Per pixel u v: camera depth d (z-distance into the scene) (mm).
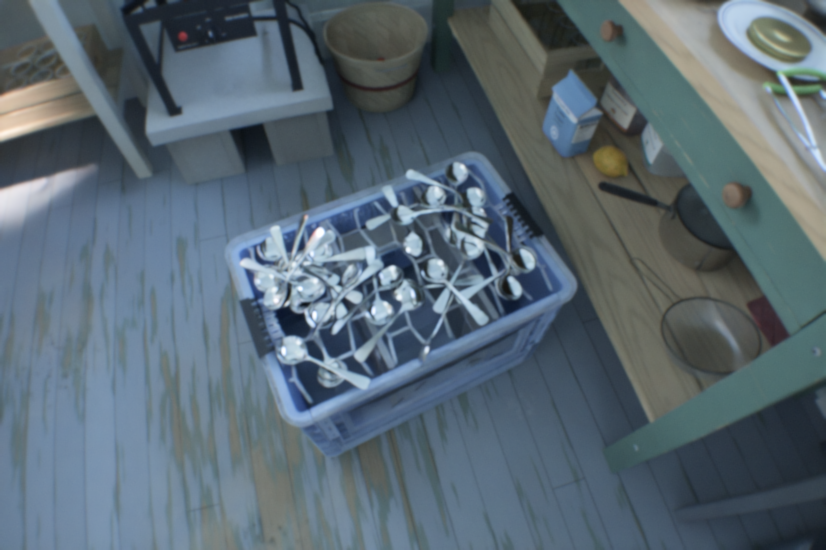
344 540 1046
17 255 1376
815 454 1156
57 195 1493
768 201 548
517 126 1377
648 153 1283
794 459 1150
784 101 522
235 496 1081
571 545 1053
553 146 1343
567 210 1233
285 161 1562
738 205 565
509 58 1530
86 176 1534
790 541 930
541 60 1347
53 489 1060
